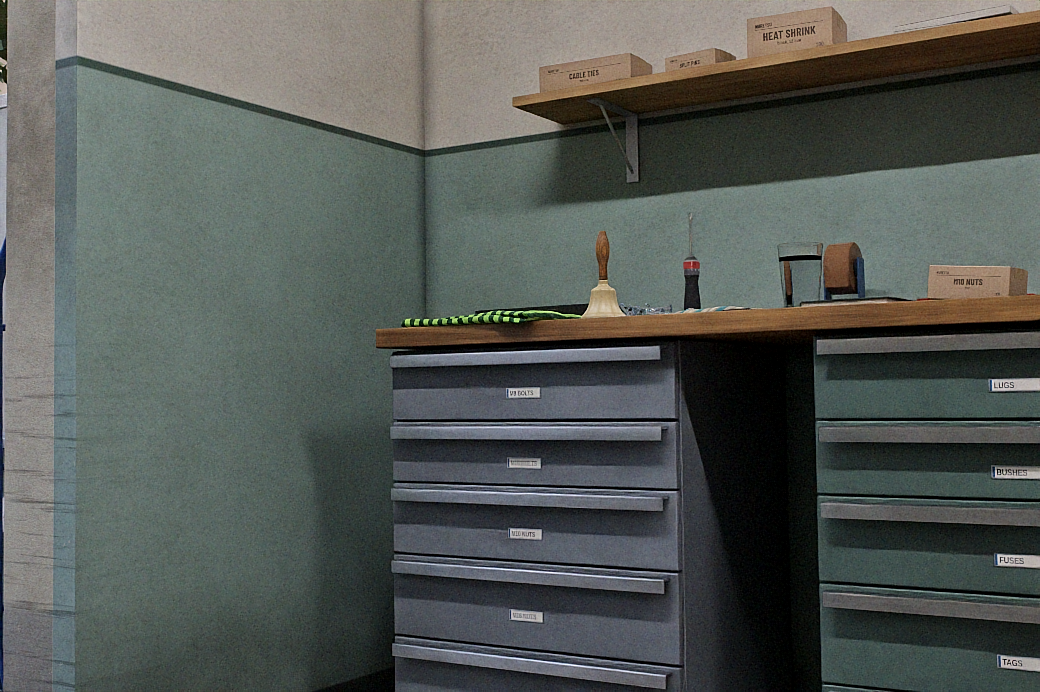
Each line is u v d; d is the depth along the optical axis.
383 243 2.967
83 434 2.215
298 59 2.735
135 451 2.313
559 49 2.923
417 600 2.417
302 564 2.687
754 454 2.435
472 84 3.052
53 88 2.266
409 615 2.426
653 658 2.146
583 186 2.876
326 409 2.772
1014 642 1.837
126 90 2.326
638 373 2.180
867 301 2.006
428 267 3.105
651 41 2.795
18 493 2.281
